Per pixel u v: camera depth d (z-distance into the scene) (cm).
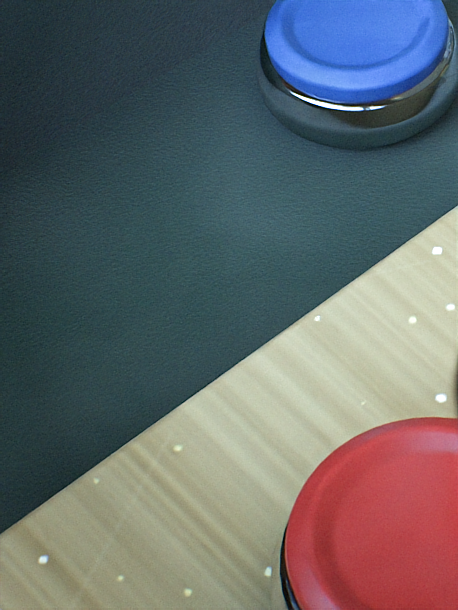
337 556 27.8
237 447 32.2
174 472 31.8
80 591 30.1
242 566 30.4
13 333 39.8
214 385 33.2
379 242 41.5
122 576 30.3
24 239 41.8
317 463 31.9
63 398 38.5
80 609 29.9
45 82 42.7
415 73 42.3
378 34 43.3
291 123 43.2
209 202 42.6
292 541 27.9
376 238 41.6
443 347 33.7
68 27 42.2
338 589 27.2
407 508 28.5
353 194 42.7
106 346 39.5
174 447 32.2
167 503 31.4
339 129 42.6
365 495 28.6
